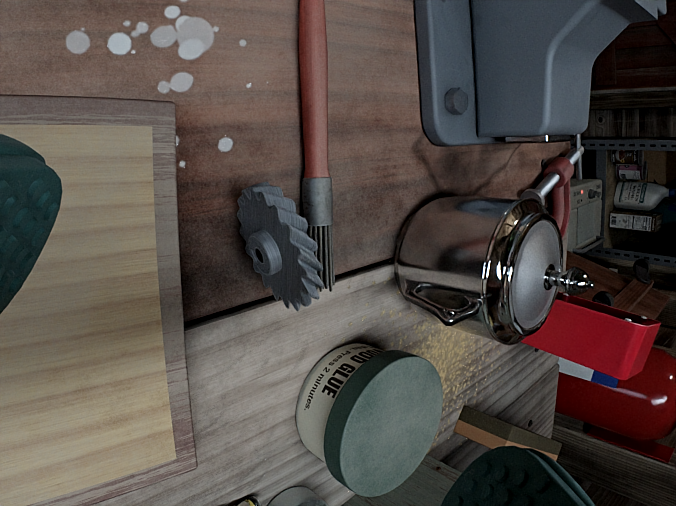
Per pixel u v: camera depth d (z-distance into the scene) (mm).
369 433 238
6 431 151
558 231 275
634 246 2004
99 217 168
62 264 160
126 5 174
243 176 224
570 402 668
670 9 2016
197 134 205
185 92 198
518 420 477
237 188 223
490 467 76
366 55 265
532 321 267
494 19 289
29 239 58
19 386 154
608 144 1574
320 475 287
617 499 668
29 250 60
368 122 273
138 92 184
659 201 1590
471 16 305
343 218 270
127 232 176
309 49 224
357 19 256
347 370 253
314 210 238
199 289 216
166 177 184
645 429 585
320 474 287
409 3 283
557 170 412
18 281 61
